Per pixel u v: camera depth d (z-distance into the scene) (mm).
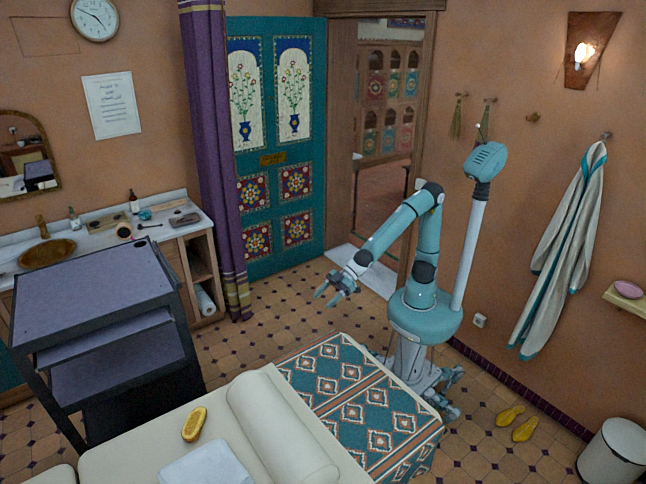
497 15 1694
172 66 2326
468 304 2446
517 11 1613
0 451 1848
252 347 2659
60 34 1876
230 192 2357
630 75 1349
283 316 2957
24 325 1286
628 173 1465
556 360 2013
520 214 1954
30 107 1928
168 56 2282
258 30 2399
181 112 2500
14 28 1748
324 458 1165
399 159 6394
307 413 1405
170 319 1492
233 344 2676
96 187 2350
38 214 2132
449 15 1897
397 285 2956
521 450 1963
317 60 2775
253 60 2488
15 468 1775
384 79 5238
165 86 2356
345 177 3551
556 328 1962
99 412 1901
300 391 1494
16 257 2004
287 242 3399
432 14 1954
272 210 3133
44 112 1981
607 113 1460
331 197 3550
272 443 1198
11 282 1793
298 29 2568
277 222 3219
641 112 1359
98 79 2084
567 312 1884
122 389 1533
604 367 1787
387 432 1336
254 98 2620
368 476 1188
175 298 1512
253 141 2767
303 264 3598
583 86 1497
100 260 1689
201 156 2356
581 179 1532
